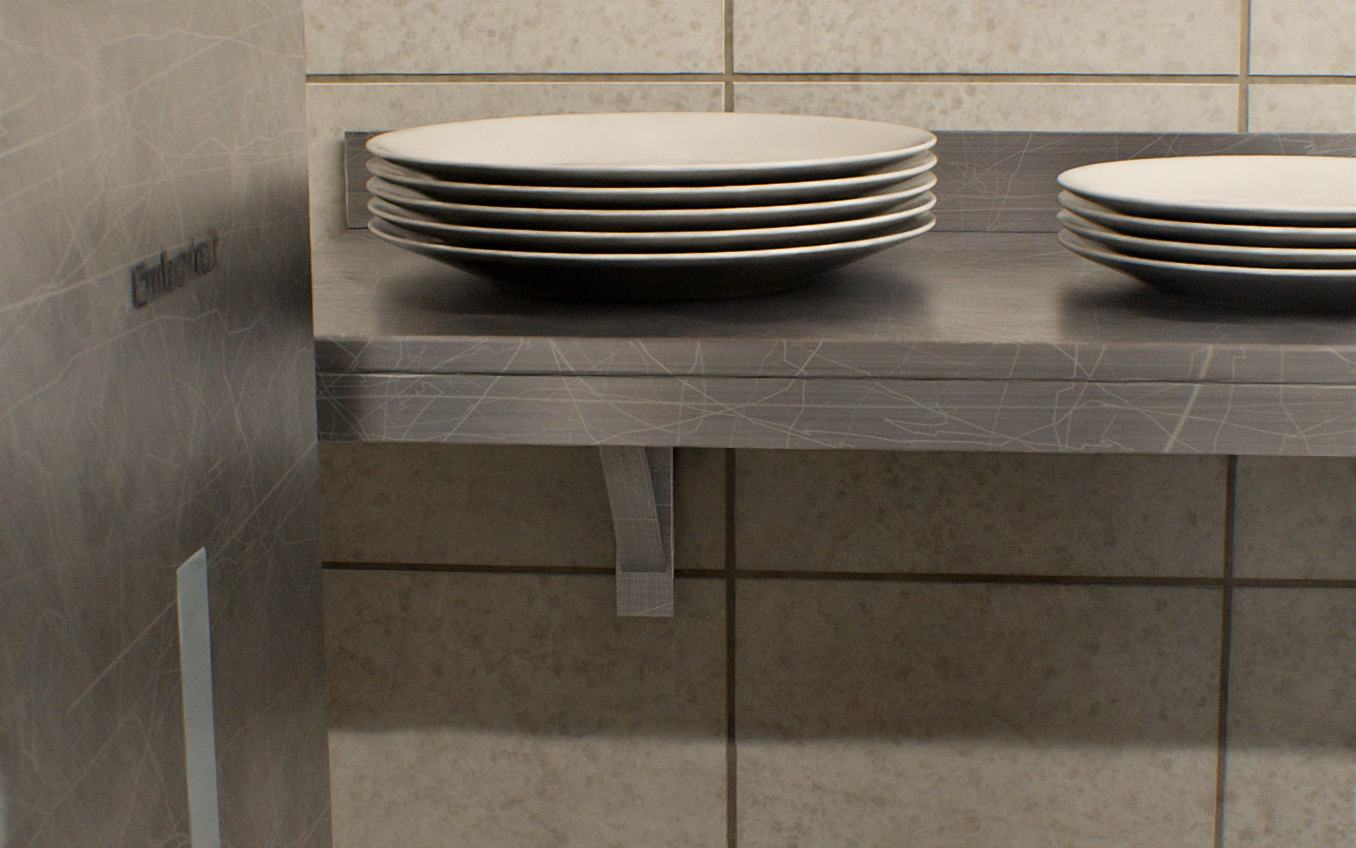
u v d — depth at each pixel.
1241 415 0.815
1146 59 1.055
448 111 1.090
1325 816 1.106
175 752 0.653
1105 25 1.054
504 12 1.080
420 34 1.085
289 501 0.762
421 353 0.840
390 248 1.038
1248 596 1.092
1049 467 1.091
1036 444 0.824
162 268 0.638
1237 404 0.814
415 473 1.121
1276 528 1.085
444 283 0.947
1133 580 1.097
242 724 0.714
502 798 1.145
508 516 1.120
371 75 1.092
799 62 1.070
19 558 0.543
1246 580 1.092
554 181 0.863
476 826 1.149
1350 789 1.103
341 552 1.131
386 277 0.963
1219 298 0.873
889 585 1.108
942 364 0.822
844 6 1.064
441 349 0.839
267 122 0.732
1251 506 1.084
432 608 1.132
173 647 0.651
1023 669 1.108
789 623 1.116
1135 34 1.053
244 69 0.707
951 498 1.098
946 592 1.106
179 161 0.650
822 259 0.881
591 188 0.854
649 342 0.831
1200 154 1.053
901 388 0.825
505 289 0.928
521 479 1.116
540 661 1.131
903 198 0.900
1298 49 1.047
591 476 1.113
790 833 1.133
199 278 0.669
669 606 1.114
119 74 0.603
